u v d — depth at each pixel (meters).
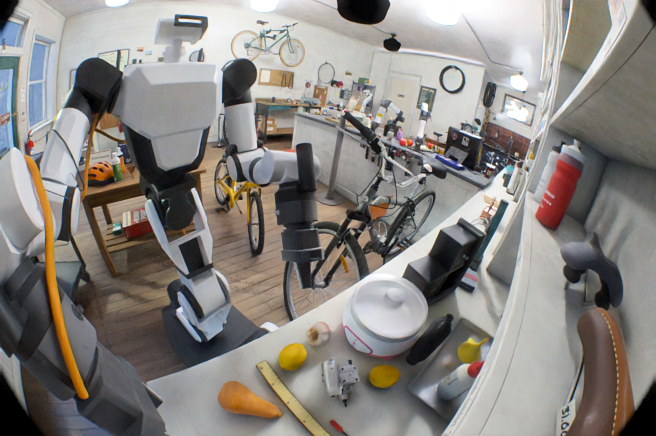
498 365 0.114
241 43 3.807
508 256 0.720
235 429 0.258
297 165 0.456
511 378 0.101
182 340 0.895
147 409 0.089
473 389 0.108
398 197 2.484
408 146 2.458
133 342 0.865
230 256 1.765
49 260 0.065
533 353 0.116
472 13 2.006
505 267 0.733
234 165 0.627
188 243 0.651
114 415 0.058
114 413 0.059
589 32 0.162
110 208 1.863
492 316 0.582
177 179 0.553
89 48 1.724
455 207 2.008
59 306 0.059
